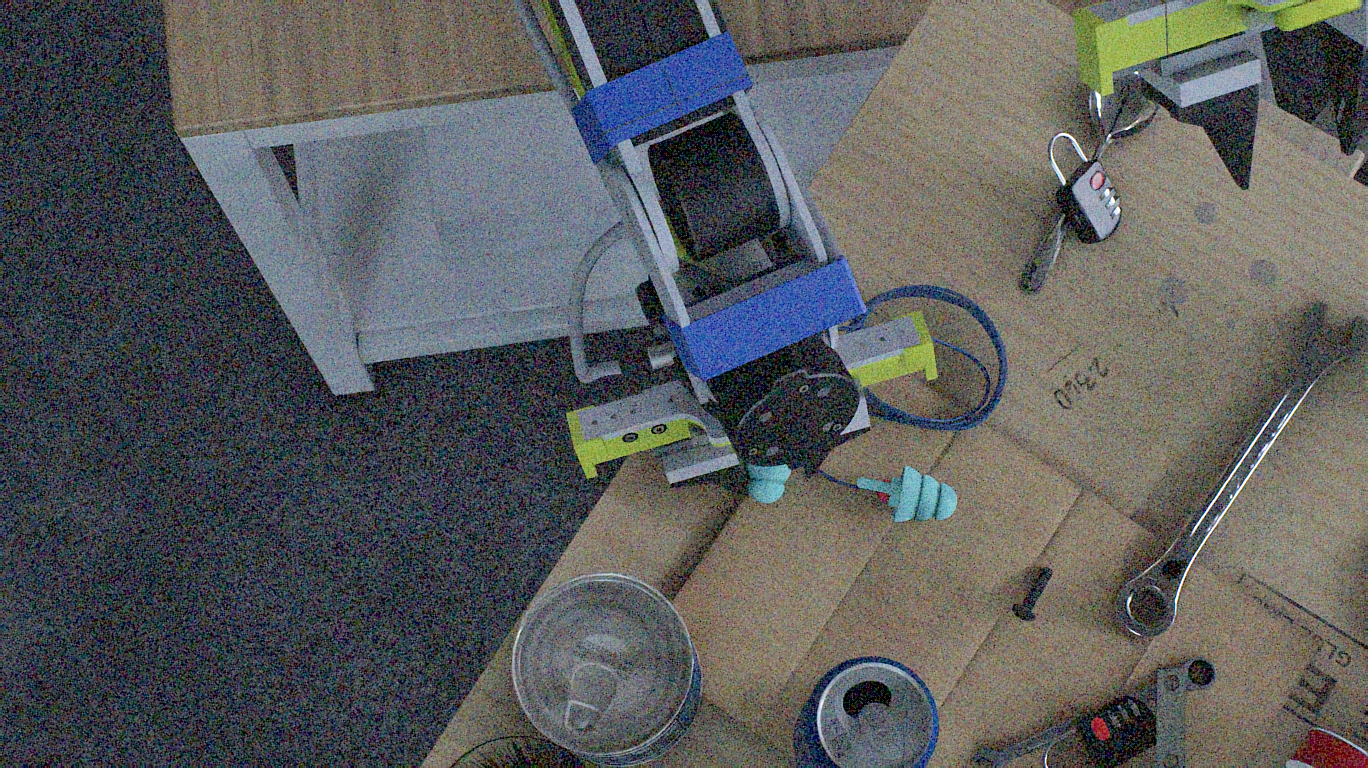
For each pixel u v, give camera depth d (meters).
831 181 1.208
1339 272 1.194
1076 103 1.220
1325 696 1.132
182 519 1.915
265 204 1.440
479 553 1.908
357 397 1.941
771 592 1.141
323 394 1.946
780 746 1.120
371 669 1.881
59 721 1.868
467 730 1.126
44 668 1.880
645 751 1.056
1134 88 1.216
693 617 1.137
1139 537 1.149
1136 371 1.178
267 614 1.893
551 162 1.739
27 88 2.024
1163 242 1.198
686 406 1.063
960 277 1.193
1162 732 1.104
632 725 1.015
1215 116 0.910
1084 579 1.143
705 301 0.938
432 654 1.884
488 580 1.902
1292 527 1.156
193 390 1.947
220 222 1.989
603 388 1.948
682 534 1.154
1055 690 1.128
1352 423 1.171
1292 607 1.144
